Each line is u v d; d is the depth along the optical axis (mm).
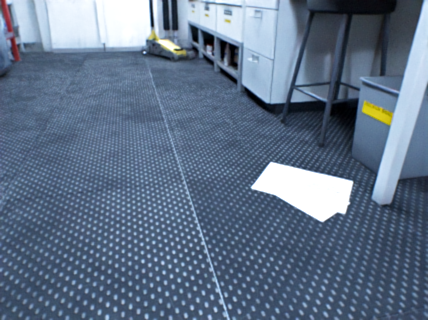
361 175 1178
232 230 897
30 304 679
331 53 1689
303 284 732
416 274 762
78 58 3209
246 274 757
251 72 1909
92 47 3545
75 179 1134
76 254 809
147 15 3622
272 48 1607
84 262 786
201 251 823
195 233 885
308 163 1258
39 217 941
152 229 898
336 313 666
